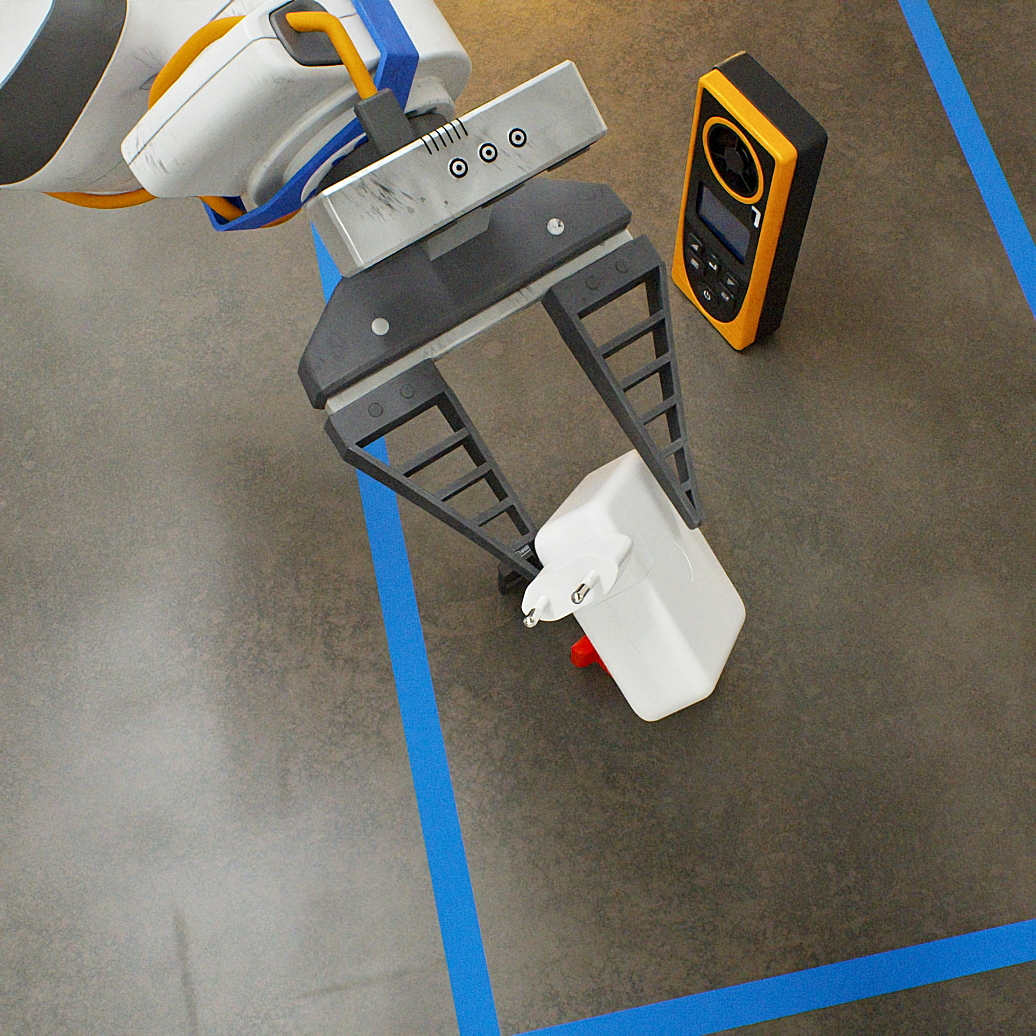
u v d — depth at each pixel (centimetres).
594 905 79.8
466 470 90.8
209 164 48.9
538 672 85.4
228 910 79.4
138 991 77.5
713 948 78.9
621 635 51.4
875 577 88.2
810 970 78.5
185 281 96.4
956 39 106.2
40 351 94.0
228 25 47.9
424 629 86.4
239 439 91.5
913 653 86.2
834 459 91.6
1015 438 92.4
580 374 93.9
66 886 79.8
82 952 78.3
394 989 77.8
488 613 86.9
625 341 54.4
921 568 88.5
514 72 104.3
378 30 49.6
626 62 104.8
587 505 50.9
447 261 52.9
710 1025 77.2
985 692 85.3
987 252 98.3
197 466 90.7
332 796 82.1
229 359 94.0
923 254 98.2
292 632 86.2
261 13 46.5
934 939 79.3
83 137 55.4
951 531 89.6
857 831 81.7
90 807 81.6
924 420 92.8
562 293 54.0
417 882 80.2
